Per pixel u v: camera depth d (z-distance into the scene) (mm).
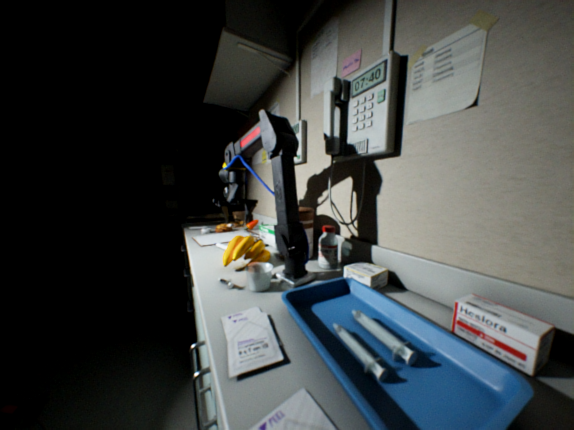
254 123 1313
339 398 232
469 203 382
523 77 311
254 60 852
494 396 229
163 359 1331
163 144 4120
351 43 587
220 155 2349
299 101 834
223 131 2109
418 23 430
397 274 502
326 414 215
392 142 488
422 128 441
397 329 341
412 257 466
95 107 3540
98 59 2714
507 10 319
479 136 361
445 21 389
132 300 2059
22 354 1379
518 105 318
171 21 2114
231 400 230
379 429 173
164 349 1416
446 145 405
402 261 488
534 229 314
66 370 1253
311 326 350
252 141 584
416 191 464
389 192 523
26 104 3135
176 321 1721
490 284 351
